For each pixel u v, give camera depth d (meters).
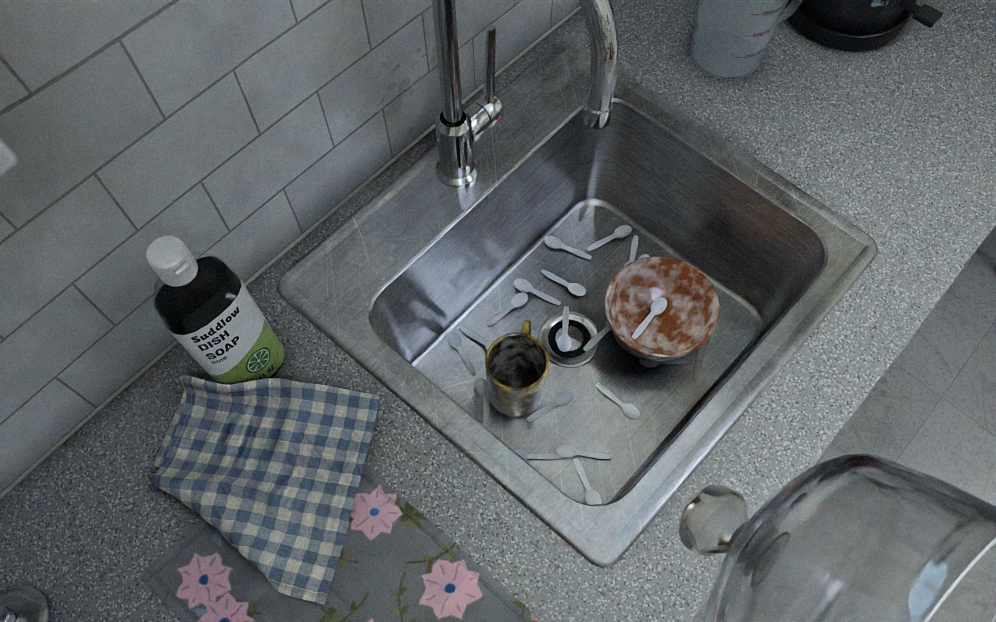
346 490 0.699
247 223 0.727
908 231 0.827
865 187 0.847
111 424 0.730
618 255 1.010
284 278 0.787
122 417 0.733
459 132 0.764
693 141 0.863
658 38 0.924
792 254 0.872
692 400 0.936
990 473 1.694
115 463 0.716
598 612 0.673
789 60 0.916
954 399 1.759
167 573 0.679
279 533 0.686
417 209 0.823
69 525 0.694
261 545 0.673
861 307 0.790
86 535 0.691
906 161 0.862
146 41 0.516
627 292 0.960
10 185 0.508
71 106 0.504
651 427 0.922
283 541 0.682
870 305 0.791
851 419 1.736
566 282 0.989
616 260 1.008
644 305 0.972
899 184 0.850
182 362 0.755
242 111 0.628
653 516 0.702
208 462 0.708
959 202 0.843
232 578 0.678
